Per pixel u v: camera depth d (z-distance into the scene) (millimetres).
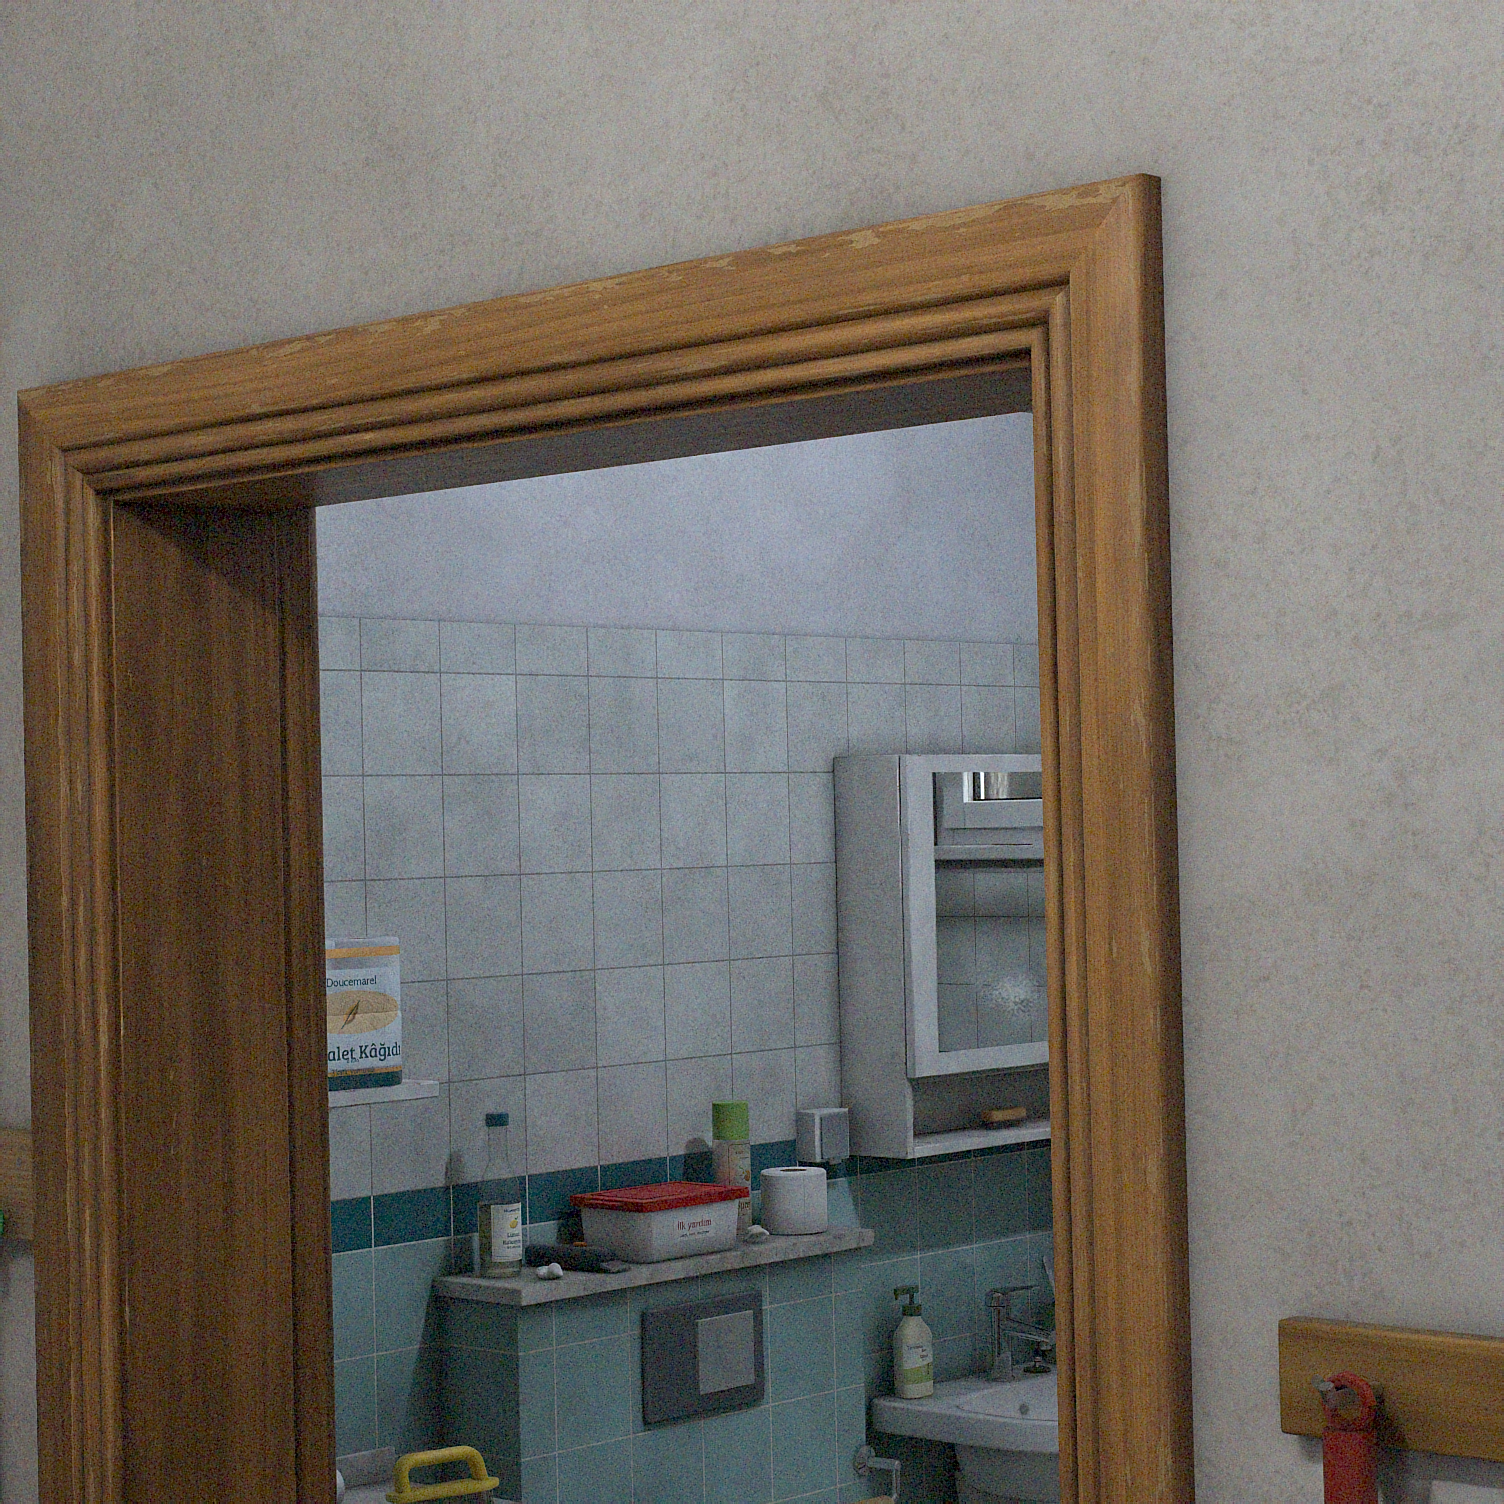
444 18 2121
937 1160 5412
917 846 5148
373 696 4525
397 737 4555
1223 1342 1693
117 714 2380
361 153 2180
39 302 2445
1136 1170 1706
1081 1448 1737
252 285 2264
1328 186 1646
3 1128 2468
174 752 2417
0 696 2483
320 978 2535
